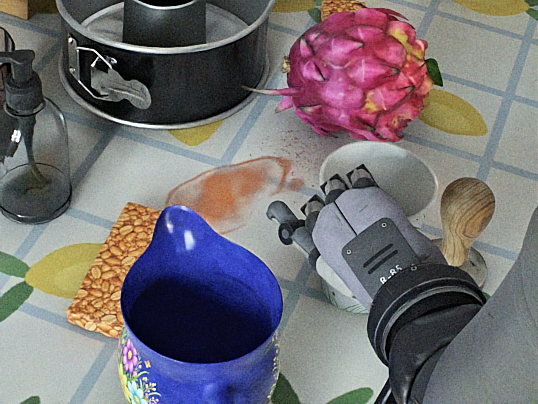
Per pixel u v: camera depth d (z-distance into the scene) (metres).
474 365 0.418
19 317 0.760
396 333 0.558
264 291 0.659
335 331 0.776
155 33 0.915
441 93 0.982
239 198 0.863
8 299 0.770
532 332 0.343
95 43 0.873
